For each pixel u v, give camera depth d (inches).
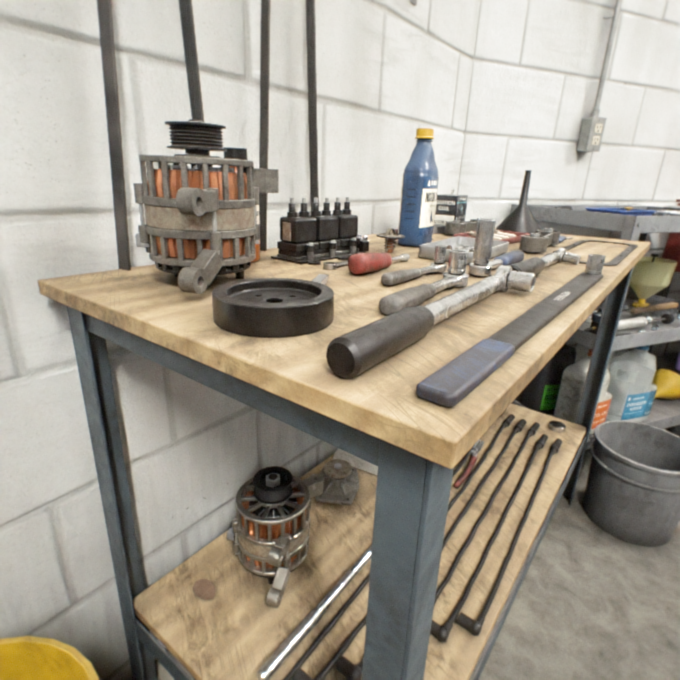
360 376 12.61
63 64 21.43
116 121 22.21
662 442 52.85
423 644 14.51
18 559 25.23
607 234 72.75
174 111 26.29
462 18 49.77
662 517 47.36
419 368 13.29
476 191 60.27
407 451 11.51
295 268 26.65
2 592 24.97
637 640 38.90
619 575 45.25
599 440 50.14
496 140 58.88
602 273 28.61
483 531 36.19
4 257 21.37
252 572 30.60
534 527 36.83
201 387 32.70
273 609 29.08
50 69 21.08
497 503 39.39
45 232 22.47
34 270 22.48
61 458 25.79
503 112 57.92
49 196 22.24
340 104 37.55
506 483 42.04
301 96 33.92
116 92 21.84
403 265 28.81
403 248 35.73
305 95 34.21
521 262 25.00
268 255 30.49
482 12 52.50
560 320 18.48
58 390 24.77
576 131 63.51
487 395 11.78
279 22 30.62
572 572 45.36
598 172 67.64
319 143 36.49
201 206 18.04
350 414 11.32
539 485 41.49
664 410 68.05
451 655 26.72
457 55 50.84
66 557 27.57
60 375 24.67
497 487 41.02
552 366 62.28
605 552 47.99
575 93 61.33
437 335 16.15
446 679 25.44
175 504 33.38
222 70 28.10
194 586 30.43
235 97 29.31
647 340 54.80
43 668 22.95
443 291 22.52
